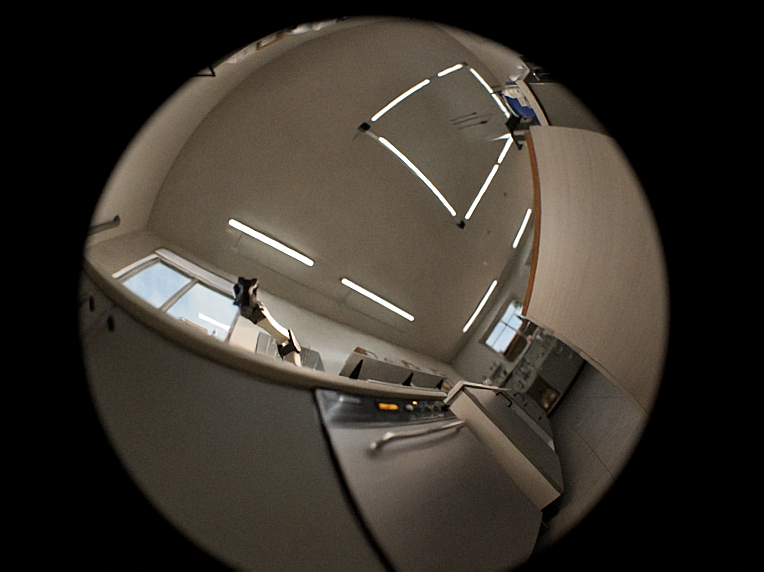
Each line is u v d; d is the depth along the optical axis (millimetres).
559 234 296
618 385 148
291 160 1590
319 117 1385
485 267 3743
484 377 3792
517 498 237
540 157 221
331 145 1666
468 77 1226
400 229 2582
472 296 3966
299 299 2460
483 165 2525
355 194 2112
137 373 101
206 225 1483
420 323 3613
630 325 123
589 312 267
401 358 3049
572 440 548
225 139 1034
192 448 110
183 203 1168
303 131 1431
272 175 1593
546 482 252
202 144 888
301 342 1726
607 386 489
